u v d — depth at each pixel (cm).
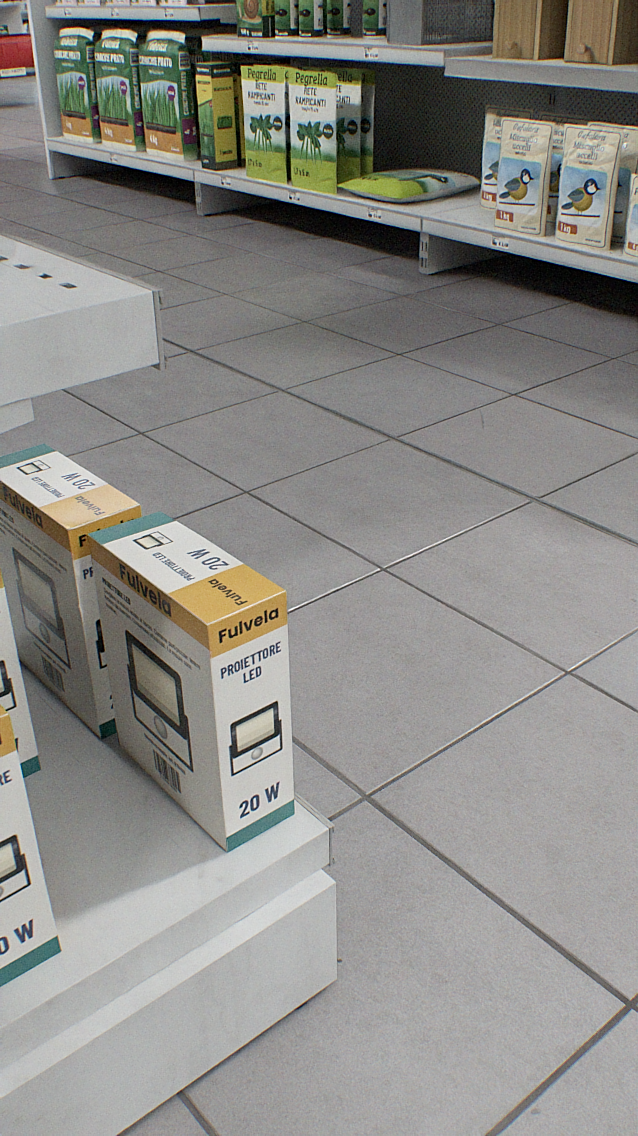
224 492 153.0
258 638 64.2
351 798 96.5
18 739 75.7
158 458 164.1
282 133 282.3
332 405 182.5
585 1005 76.6
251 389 190.1
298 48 270.3
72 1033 62.5
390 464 160.5
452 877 87.9
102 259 278.6
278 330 220.5
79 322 45.0
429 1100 70.3
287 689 67.9
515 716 106.5
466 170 292.2
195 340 215.8
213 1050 71.1
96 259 278.8
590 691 109.9
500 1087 71.0
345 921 84.0
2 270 50.6
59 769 78.3
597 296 239.6
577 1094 70.4
